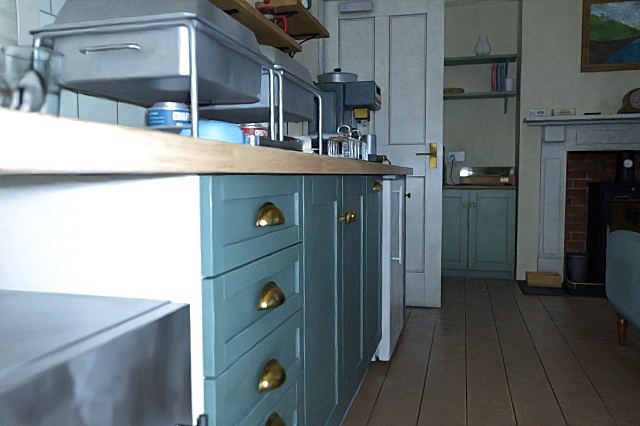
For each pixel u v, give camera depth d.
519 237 4.311
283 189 1.023
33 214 0.806
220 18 0.947
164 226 0.749
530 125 4.165
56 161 0.397
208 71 0.903
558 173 4.163
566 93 4.147
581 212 4.510
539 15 4.158
